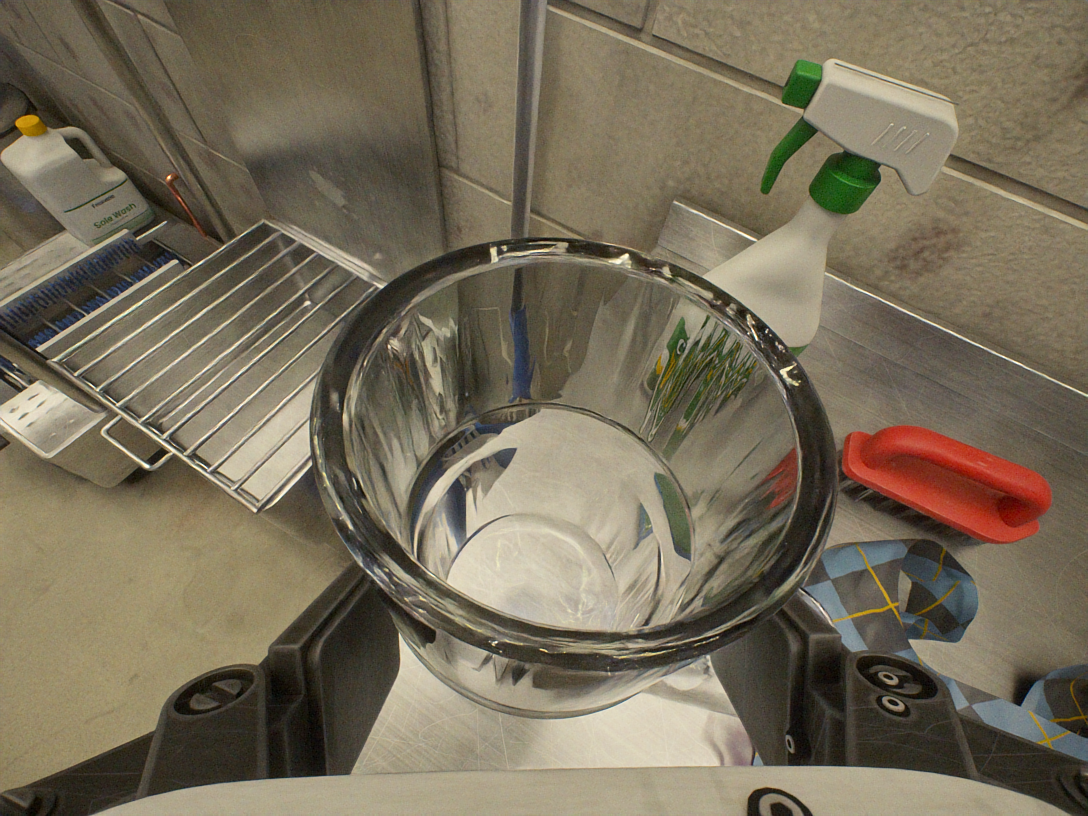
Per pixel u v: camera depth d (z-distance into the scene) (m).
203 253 1.288
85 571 1.110
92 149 1.164
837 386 0.483
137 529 1.165
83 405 1.007
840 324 0.507
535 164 0.584
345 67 0.611
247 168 0.938
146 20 0.784
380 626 0.101
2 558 1.105
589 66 0.463
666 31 0.408
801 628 0.075
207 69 0.770
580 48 0.455
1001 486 0.354
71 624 1.057
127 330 0.888
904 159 0.252
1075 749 0.310
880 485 0.393
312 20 0.584
